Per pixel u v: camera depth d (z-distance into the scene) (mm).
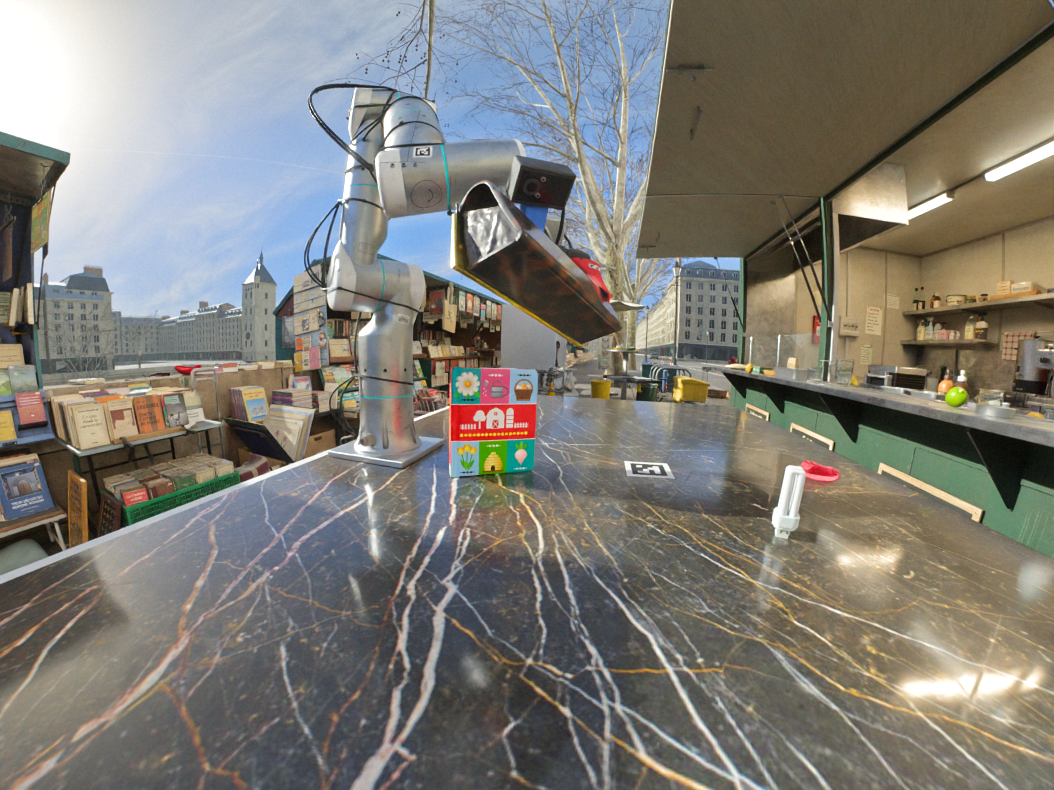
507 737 174
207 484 1382
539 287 228
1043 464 504
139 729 122
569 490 606
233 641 212
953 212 1662
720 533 439
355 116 560
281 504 472
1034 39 377
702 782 136
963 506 731
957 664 162
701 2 599
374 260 676
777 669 208
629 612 298
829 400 1408
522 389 668
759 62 767
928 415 723
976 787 87
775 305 3139
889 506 460
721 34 691
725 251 2954
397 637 256
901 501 472
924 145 1175
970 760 100
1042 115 705
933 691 149
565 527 473
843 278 2890
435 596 316
